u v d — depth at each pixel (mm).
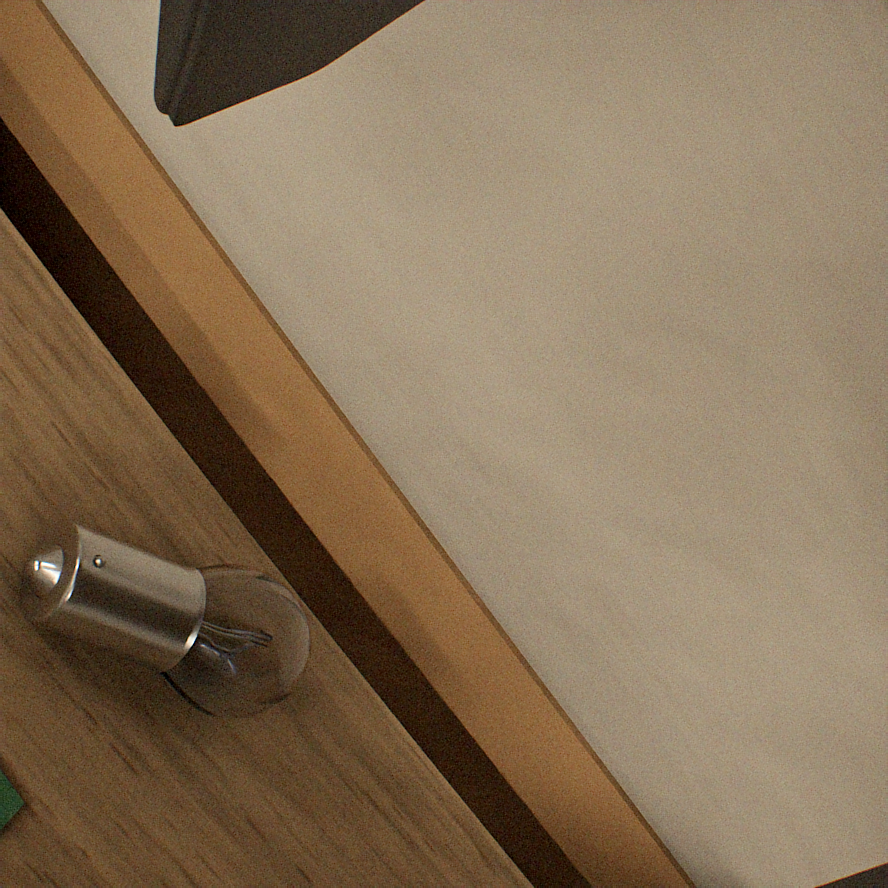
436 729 350
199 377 316
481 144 272
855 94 247
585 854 358
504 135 270
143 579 236
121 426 266
